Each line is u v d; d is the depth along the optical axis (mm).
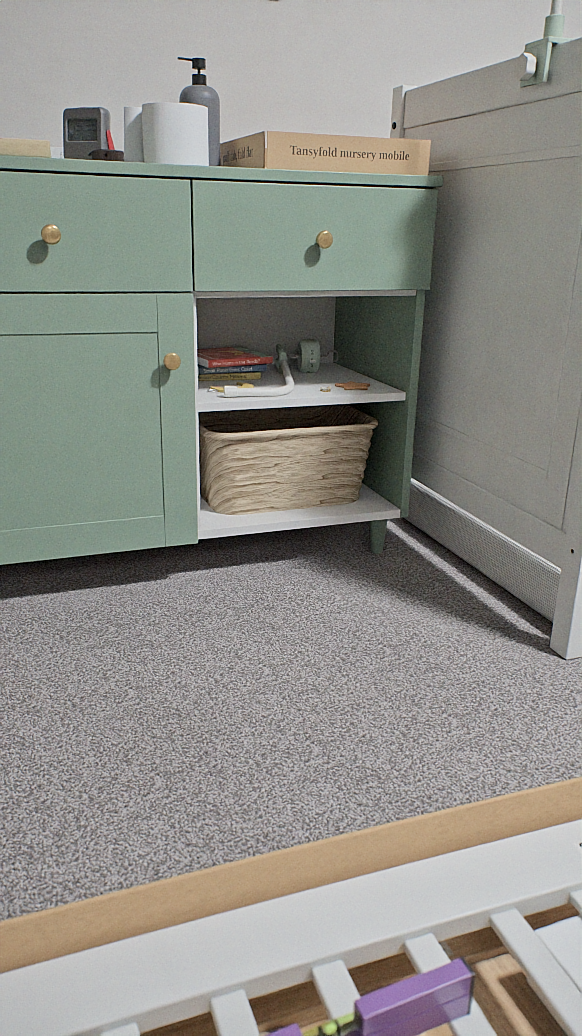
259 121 1716
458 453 1578
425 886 729
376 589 1549
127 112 1428
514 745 1093
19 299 1269
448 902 712
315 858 728
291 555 1699
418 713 1158
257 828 933
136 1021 612
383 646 1340
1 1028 597
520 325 1355
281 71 1699
